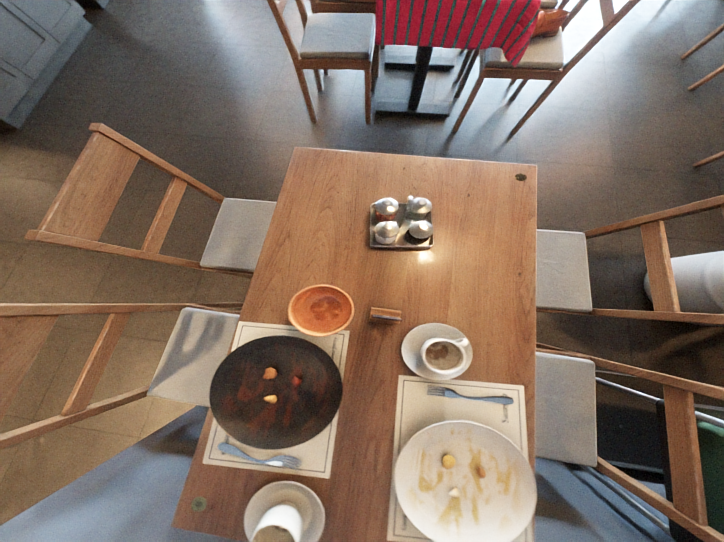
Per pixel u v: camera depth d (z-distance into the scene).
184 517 0.451
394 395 0.494
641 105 1.560
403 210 0.604
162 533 0.519
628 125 1.521
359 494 0.451
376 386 0.500
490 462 0.450
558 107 1.579
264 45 1.840
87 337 1.280
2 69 1.557
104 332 0.649
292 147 1.569
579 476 0.882
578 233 0.863
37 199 1.531
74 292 1.351
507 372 0.499
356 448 0.471
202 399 0.758
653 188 1.397
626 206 1.372
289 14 1.927
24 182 1.571
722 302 0.958
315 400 0.478
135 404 1.182
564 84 1.630
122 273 1.372
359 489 0.453
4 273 1.399
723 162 1.426
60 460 1.127
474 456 0.453
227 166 1.547
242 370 0.497
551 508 0.715
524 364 0.502
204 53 1.840
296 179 0.645
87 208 0.574
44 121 1.710
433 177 0.632
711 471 0.606
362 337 0.528
